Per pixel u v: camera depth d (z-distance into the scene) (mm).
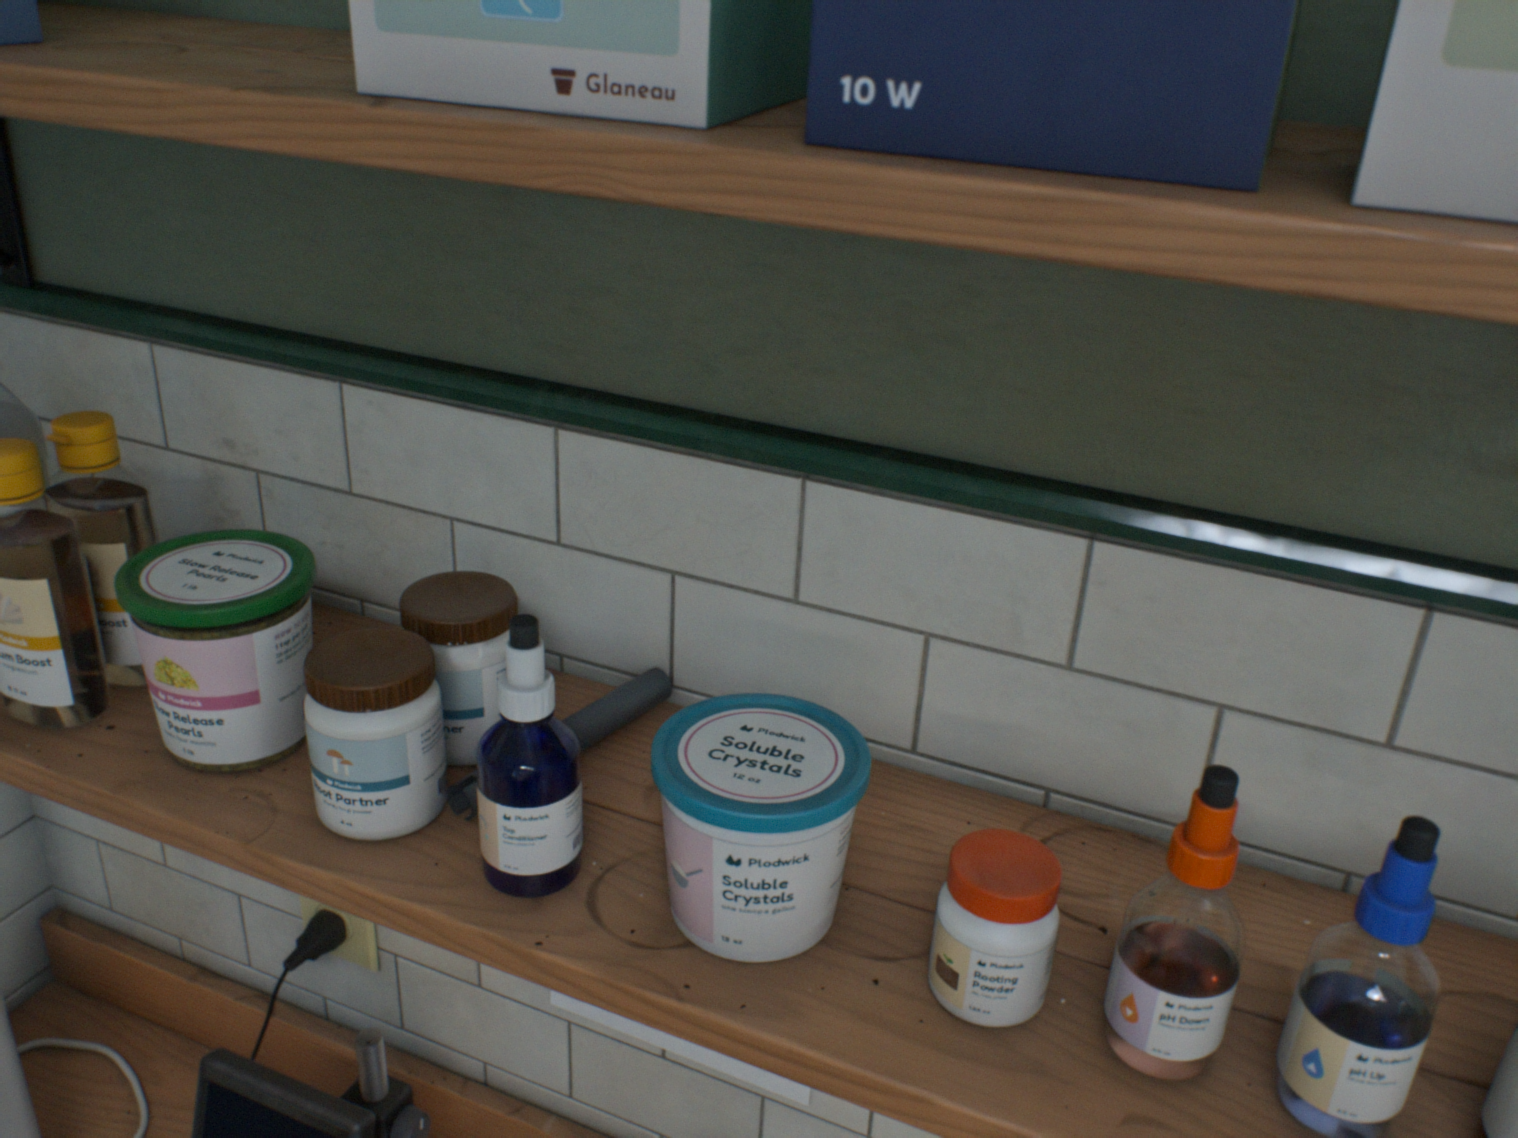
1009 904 546
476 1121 1019
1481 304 350
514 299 742
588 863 663
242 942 1091
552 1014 968
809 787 578
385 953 1019
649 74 448
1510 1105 499
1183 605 649
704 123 448
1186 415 616
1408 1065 508
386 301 779
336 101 473
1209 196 380
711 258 683
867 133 421
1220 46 374
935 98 408
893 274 647
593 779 726
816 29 414
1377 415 582
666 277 698
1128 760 694
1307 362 585
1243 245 368
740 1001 584
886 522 698
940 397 662
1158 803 697
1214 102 381
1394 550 597
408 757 654
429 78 477
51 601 707
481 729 721
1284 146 477
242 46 618
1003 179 390
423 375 773
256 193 787
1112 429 633
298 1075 1095
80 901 1168
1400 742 632
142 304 854
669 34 440
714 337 700
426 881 646
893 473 674
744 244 672
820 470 690
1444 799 634
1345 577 602
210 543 731
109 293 868
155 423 893
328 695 634
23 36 583
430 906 630
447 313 764
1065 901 653
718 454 712
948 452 671
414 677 644
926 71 406
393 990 1032
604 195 442
